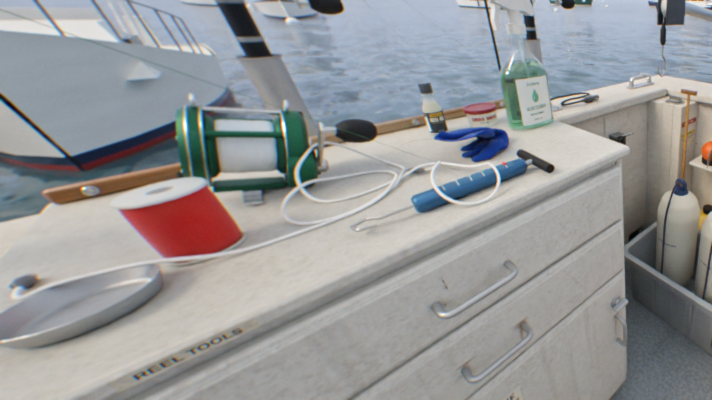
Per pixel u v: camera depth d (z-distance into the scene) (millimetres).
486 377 495
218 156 382
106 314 252
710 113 1321
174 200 296
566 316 623
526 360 558
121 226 368
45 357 233
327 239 354
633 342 1123
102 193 422
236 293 286
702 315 1018
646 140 1428
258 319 273
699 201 1535
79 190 409
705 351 1098
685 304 1056
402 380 388
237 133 383
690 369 1042
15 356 233
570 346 652
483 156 534
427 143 604
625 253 1167
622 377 910
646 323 1191
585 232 576
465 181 430
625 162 1356
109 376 223
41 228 362
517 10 596
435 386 427
